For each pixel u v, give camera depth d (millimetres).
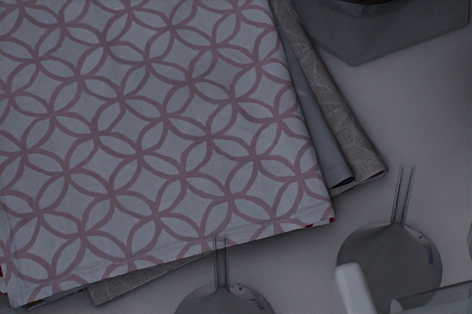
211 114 572
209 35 596
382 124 584
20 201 550
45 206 547
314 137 568
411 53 605
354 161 565
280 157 558
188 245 537
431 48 607
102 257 534
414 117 586
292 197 548
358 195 564
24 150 563
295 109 568
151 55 590
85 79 583
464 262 545
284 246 550
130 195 549
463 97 591
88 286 536
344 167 557
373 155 565
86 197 549
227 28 597
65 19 601
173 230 540
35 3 605
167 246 537
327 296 537
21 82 582
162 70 585
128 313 534
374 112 587
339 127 574
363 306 254
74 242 537
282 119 567
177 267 541
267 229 543
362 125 584
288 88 575
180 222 542
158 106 574
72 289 534
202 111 573
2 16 602
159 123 569
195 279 542
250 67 584
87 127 569
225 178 554
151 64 587
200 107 574
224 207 546
